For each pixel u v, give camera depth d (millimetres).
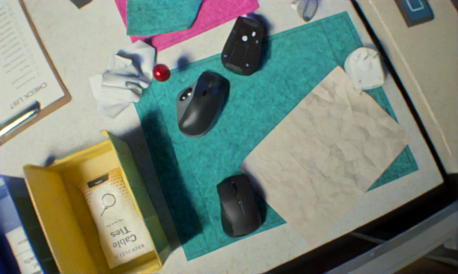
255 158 636
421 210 773
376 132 649
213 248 610
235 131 644
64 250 522
